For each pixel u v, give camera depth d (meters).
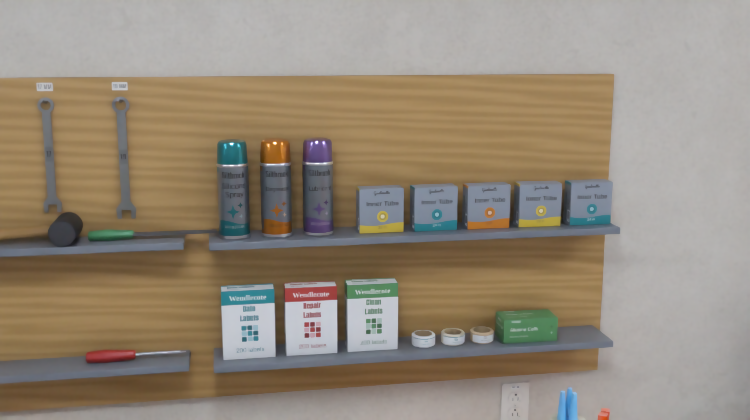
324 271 1.875
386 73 1.832
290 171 1.750
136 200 1.773
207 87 1.754
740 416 2.163
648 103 1.952
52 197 1.732
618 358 2.068
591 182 1.864
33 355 1.799
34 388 1.813
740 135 2.009
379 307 1.830
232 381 1.887
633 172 1.979
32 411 1.840
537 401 2.052
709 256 2.057
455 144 1.871
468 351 1.851
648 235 2.017
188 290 1.830
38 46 1.698
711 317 2.091
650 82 1.943
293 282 1.829
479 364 1.986
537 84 1.877
